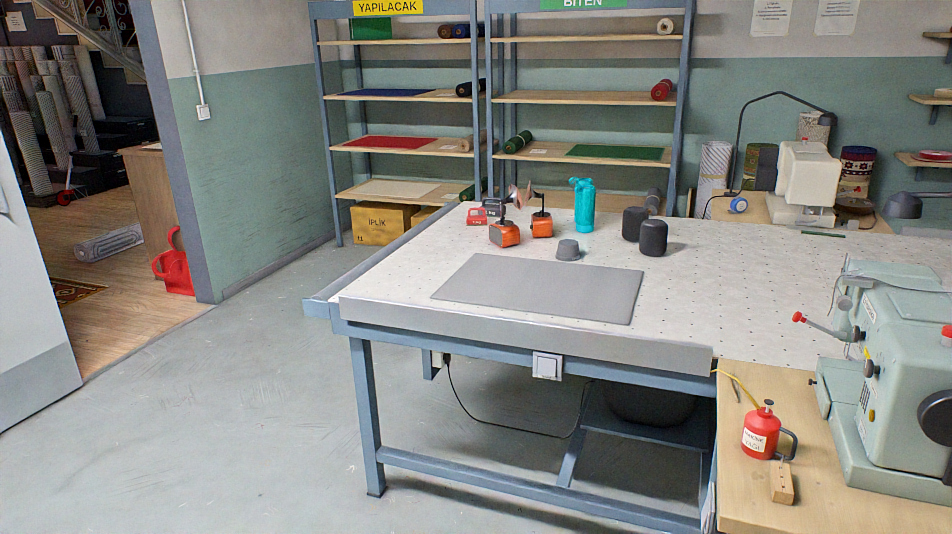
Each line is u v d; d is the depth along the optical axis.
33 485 2.249
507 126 4.395
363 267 2.087
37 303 2.620
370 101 4.705
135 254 4.585
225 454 2.388
